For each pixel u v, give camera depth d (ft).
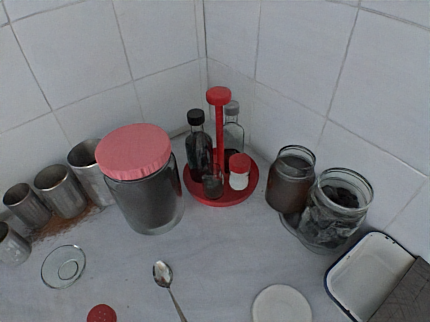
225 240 1.334
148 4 1.308
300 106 1.274
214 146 1.878
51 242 1.352
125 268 1.242
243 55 1.436
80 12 1.134
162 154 1.052
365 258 1.212
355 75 0.957
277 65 1.267
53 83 1.248
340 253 1.249
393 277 1.129
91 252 1.307
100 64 1.345
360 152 1.103
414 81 0.784
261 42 1.279
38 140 1.365
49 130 1.375
